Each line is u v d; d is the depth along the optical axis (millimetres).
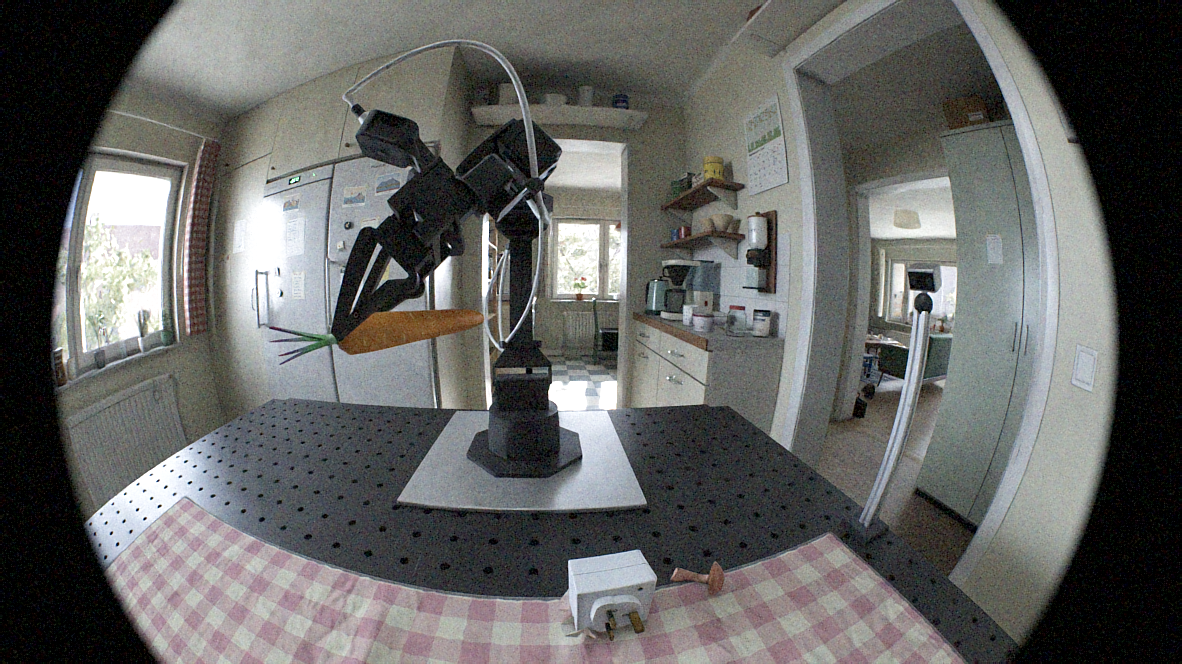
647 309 2040
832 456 1815
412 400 1510
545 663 192
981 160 571
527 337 566
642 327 2020
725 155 1527
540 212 272
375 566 272
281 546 242
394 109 1246
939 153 1041
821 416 1106
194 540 152
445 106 1311
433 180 212
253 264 1267
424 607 235
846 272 1007
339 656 140
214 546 171
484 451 549
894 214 3034
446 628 215
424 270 254
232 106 871
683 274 1711
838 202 954
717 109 1513
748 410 1225
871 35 443
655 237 2124
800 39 727
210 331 1266
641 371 2043
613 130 1956
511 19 1100
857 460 1697
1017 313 542
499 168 234
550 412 555
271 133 1116
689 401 1320
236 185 1131
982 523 255
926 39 412
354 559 272
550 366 565
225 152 1042
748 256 1242
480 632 219
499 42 1291
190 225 880
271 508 299
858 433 2082
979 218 710
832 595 217
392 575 267
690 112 1860
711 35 1148
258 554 208
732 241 1509
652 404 1815
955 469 880
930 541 775
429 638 198
